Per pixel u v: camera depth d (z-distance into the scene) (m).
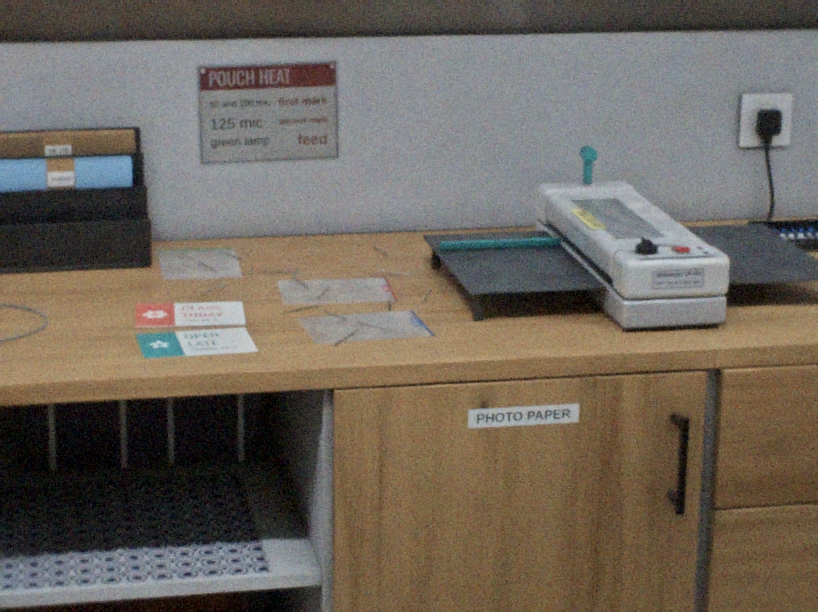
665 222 2.689
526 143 3.015
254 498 2.711
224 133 2.916
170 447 2.822
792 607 2.596
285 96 2.919
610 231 2.634
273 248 2.908
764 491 2.538
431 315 2.590
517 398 2.432
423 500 2.445
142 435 2.810
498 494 2.464
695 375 2.472
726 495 2.529
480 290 2.545
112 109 2.873
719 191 3.101
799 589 2.590
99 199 2.791
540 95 2.998
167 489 2.735
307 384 2.377
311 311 2.600
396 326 2.541
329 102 2.934
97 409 2.788
